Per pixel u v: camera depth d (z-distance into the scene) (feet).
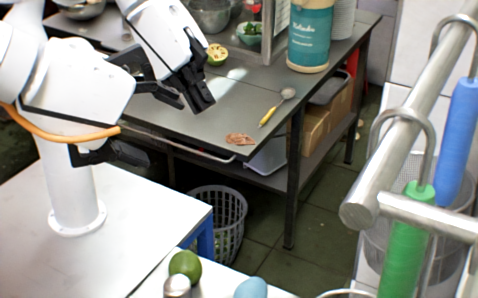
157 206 4.399
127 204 4.413
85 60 2.049
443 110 2.631
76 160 2.261
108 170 4.745
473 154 2.673
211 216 4.442
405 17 2.493
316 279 6.925
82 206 4.061
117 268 3.895
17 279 3.808
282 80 6.333
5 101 2.010
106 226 4.218
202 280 3.701
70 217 4.081
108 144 2.248
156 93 2.213
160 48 2.873
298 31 6.224
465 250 2.962
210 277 3.722
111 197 4.476
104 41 6.985
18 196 4.472
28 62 1.946
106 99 2.128
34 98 2.031
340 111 7.893
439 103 2.623
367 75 10.679
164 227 4.217
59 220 4.134
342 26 7.011
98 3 7.346
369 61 10.516
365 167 0.947
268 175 7.071
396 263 1.190
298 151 6.425
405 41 2.548
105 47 7.071
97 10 7.392
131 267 3.904
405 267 1.186
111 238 4.121
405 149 0.992
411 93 1.133
